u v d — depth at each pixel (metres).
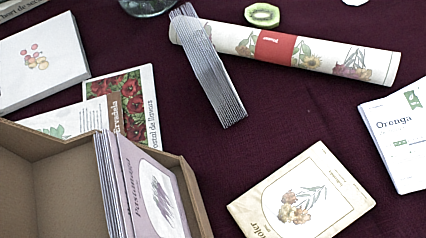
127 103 0.537
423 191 0.420
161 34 0.586
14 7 0.647
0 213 0.268
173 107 0.525
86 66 0.573
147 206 0.314
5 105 0.559
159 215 0.332
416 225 0.406
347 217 0.410
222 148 0.485
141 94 0.539
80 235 0.297
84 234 0.297
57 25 0.613
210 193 0.462
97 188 0.312
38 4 0.662
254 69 0.528
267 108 0.499
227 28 0.520
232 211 0.438
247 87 0.518
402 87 0.478
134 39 0.591
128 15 0.616
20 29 0.646
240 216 0.434
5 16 0.653
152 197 0.333
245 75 0.527
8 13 0.651
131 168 0.314
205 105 0.517
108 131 0.305
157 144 0.500
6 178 0.290
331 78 0.501
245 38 0.508
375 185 0.432
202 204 0.444
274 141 0.477
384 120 0.452
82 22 0.627
